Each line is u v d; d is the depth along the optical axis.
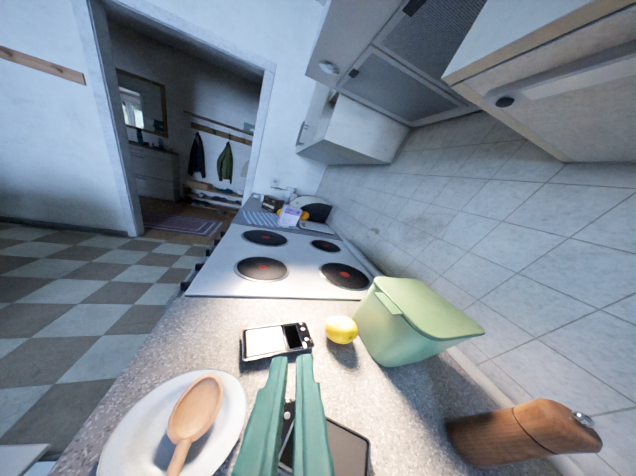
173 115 2.557
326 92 0.852
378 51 0.380
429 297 0.361
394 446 0.234
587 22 0.122
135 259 1.515
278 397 0.096
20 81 1.081
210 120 2.507
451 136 0.557
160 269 1.483
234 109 2.644
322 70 0.511
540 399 0.205
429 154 0.620
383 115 0.679
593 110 0.192
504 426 0.213
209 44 1.131
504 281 0.368
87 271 1.271
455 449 0.246
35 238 1.435
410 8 0.278
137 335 0.968
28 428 0.607
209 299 0.379
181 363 0.257
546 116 0.221
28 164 1.324
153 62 2.217
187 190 3.067
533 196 0.356
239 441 0.202
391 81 0.465
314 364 0.308
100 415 0.193
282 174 1.719
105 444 0.176
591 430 0.179
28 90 1.108
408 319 0.279
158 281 1.358
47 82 1.103
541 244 0.332
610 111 0.187
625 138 0.221
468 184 0.477
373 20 0.321
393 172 0.780
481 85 0.202
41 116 1.186
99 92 1.160
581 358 0.269
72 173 1.407
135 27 1.974
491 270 0.391
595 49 0.135
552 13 0.127
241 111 2.674
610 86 0.160
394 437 0.243
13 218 1.511
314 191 1.892
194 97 2.482
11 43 0.994
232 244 0.632
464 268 0.441
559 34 0.133
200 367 0.259
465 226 0.460
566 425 0.178
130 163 1.503
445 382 0.343
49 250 1.358
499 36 0.158
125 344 0.914
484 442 0.223
